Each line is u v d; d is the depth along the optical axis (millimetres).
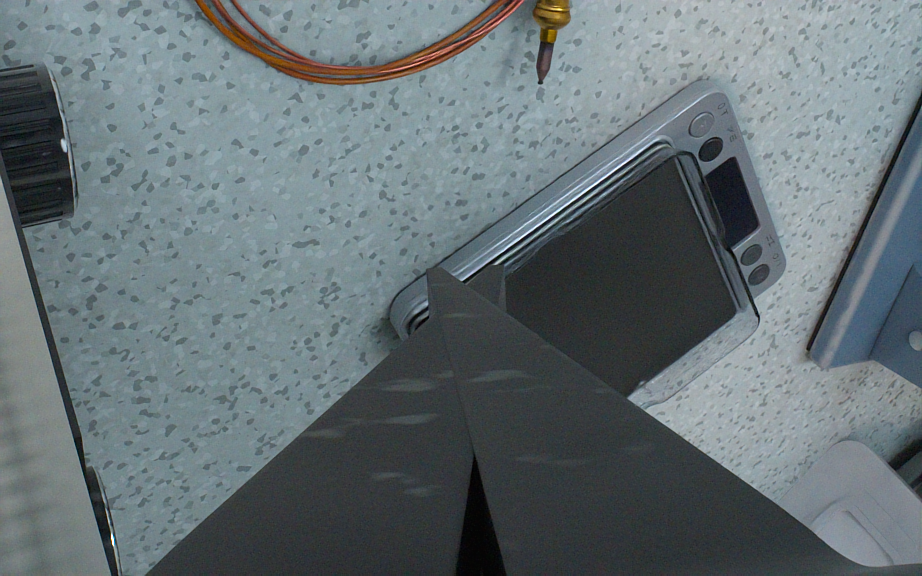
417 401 90
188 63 293
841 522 529
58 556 117
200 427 356
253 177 320
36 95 214
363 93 323
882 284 470
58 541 119
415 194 350
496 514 74
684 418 476
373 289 361
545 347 98
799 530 70
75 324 316
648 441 82
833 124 426
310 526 74
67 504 122
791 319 476
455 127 344
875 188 458
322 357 365
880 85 427
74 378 325
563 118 362
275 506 76
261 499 77
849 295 469
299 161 324
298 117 317
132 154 299
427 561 70
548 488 77
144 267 318
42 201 215
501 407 88
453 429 85
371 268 356
